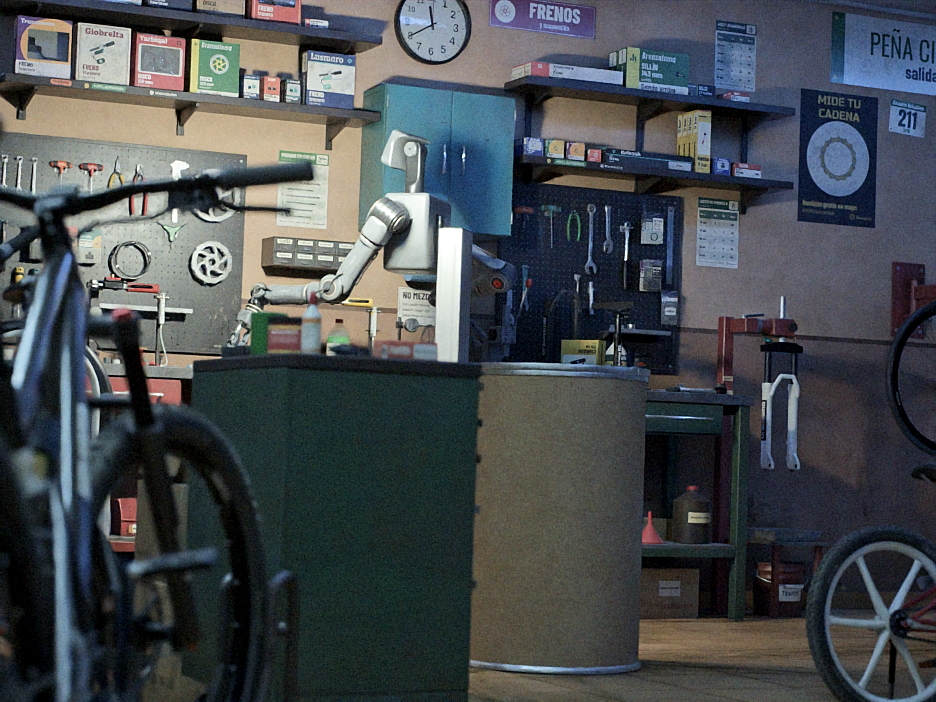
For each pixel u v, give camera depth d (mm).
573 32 8650
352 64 8010
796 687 5897
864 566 5147
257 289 7372
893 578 9274
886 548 5186
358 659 4074
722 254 8932
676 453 8723
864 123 9276
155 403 3110
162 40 7687
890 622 5102
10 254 4822
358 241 7185
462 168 8094
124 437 2981
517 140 8396
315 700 4032
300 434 4035
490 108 8196
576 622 6029
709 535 8291
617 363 8108
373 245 7155
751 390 8980
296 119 8033
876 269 9283
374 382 4105
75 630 2437
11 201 2891
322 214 8143
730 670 6299
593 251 8642
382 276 8250
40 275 2720
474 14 8459
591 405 6067
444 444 4167
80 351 2758
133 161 7805
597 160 8454
